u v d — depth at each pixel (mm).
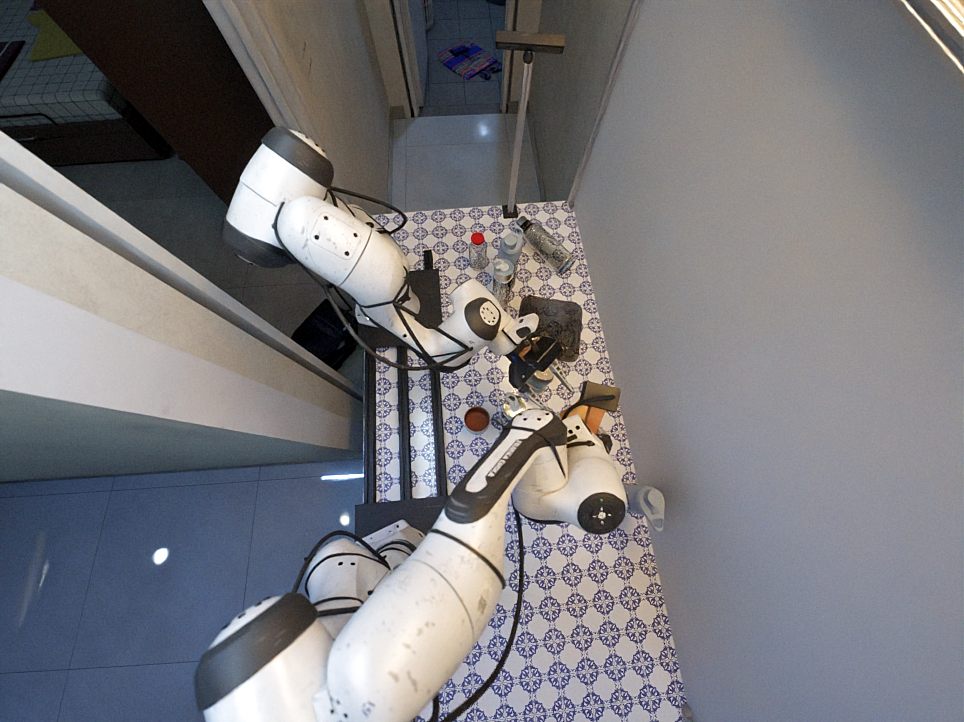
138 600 1603
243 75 1195
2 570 1634
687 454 770
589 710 850
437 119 2654
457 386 1120
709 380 677
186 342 589
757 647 609
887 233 369
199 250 2245
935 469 346
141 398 502
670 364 804
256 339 786
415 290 1193
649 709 851
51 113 2116
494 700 855
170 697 1485
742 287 574
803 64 438
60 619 1573
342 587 528
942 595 347
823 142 424
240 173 1572
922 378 351
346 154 1504
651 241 835
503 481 410
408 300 1073
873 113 370
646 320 893
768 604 577
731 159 570
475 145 2567
